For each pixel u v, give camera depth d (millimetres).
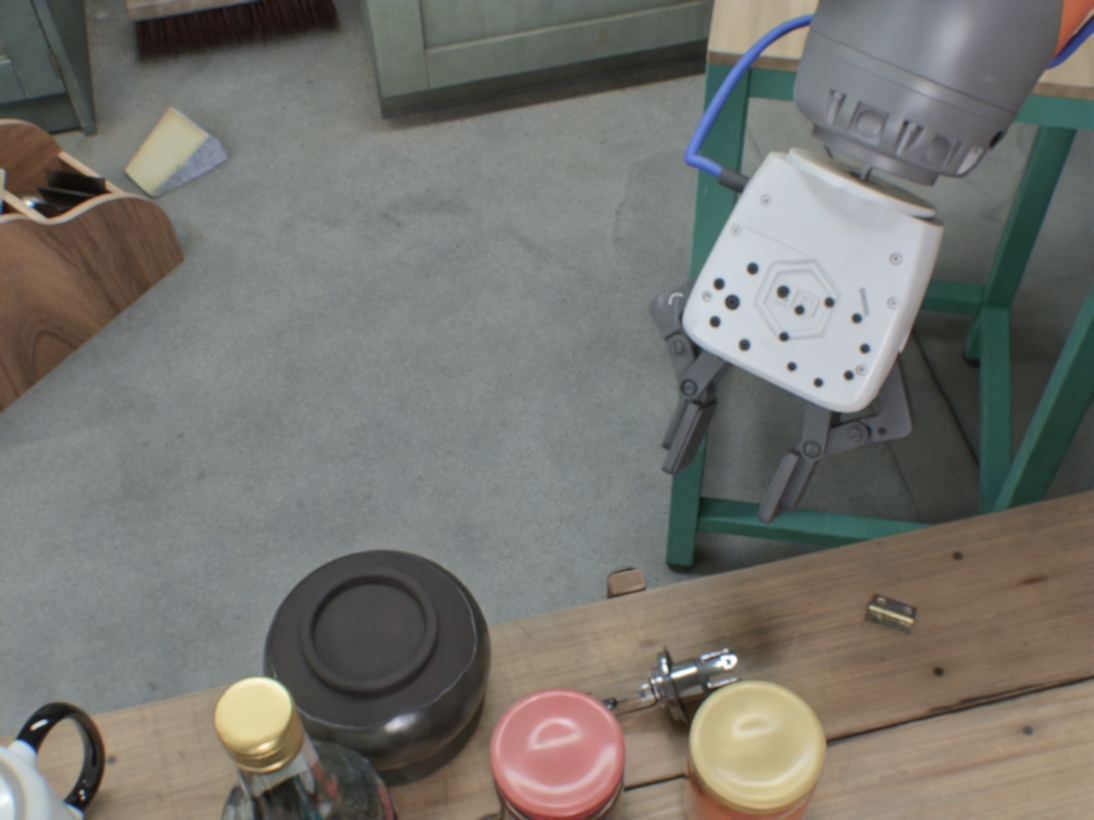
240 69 2363
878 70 645
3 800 673
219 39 2359
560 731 724
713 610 851
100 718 821
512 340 2048
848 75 654
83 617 1821
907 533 877
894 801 786
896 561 867
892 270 683
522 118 2289
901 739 805
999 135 671
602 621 849
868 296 688
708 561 1848
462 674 755
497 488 1914
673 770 798
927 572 862
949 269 2100
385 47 2099
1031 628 841
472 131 2275
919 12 632
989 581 858
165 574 1852
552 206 2186
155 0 2283
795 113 2279
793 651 836
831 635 841
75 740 814
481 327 2062
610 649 839
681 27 2201
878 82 647
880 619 844
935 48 635
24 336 1956
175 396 2006
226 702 518
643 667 832
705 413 753
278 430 1971
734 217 709
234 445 1959
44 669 1783
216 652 1791
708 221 1302
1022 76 652
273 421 1979
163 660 1786
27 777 681
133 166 2224
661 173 2218
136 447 1960
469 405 1988
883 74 645
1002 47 636
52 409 1997
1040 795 786
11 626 1816
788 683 825
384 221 2175
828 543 1724
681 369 750
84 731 755
